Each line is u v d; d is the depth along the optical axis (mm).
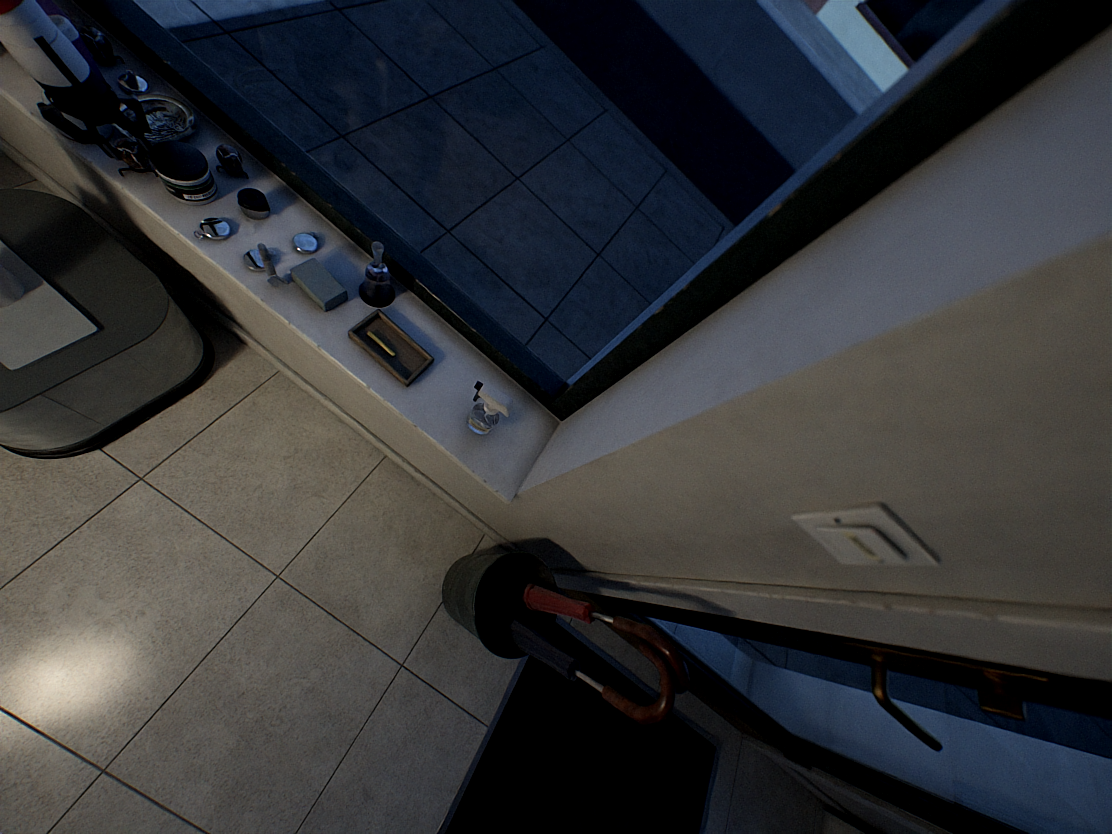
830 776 1187
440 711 1101
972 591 352
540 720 1197
